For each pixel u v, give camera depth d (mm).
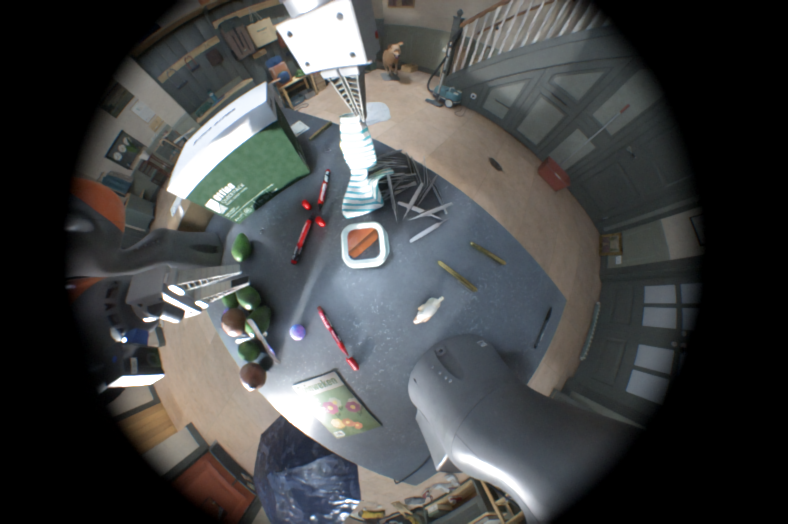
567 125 791
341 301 309
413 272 322
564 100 619
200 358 818
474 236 339
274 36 656
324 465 367
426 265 325
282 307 303
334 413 235
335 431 218
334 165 392
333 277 321
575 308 929
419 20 1037
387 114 1529
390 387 259
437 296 309
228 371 827
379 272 323
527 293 301
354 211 343
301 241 326
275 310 301
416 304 306
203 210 325
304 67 95
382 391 257
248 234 348
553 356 826
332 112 1591
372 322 298
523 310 290
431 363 243
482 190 1255
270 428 565
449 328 291
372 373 269
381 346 285
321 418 228
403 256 330
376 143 411
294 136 364
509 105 1185
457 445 84
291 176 353
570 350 808
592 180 907
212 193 220
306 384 255
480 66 979
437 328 292
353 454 194
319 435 212
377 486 496
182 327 889
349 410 239
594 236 1137
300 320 297
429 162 1324
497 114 1417
